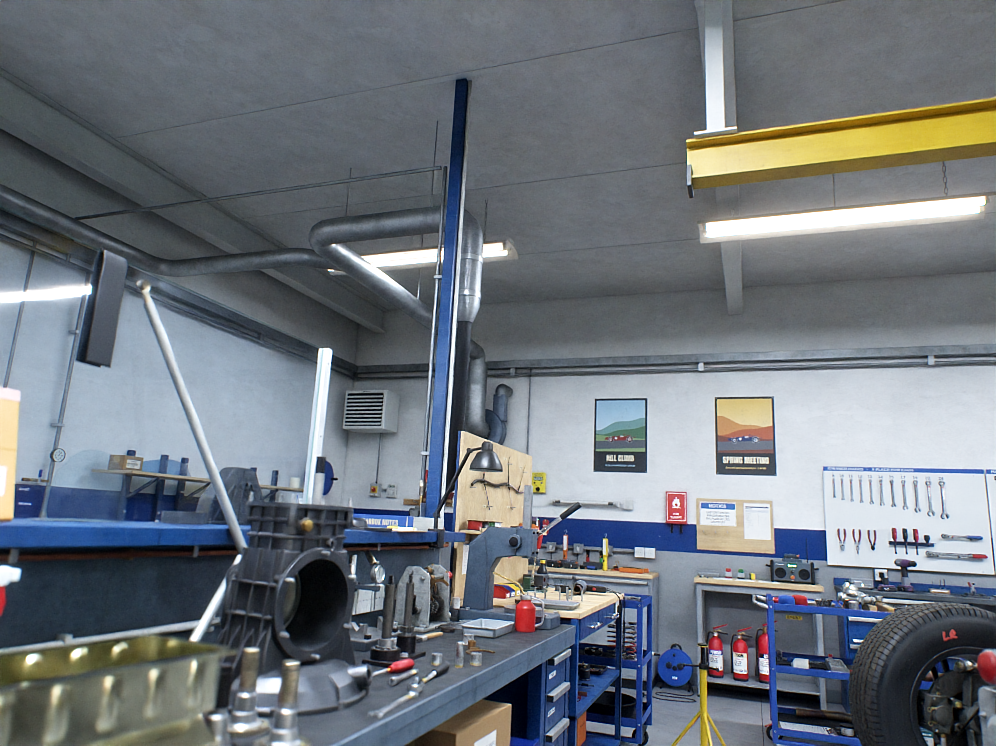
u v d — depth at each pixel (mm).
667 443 6334
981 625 1978
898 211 3927
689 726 3898
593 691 3247
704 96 3652
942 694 1962
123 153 4508
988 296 5716
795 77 3465
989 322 5672
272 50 3465
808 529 5786
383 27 3263
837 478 5768
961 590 5319
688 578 6018
